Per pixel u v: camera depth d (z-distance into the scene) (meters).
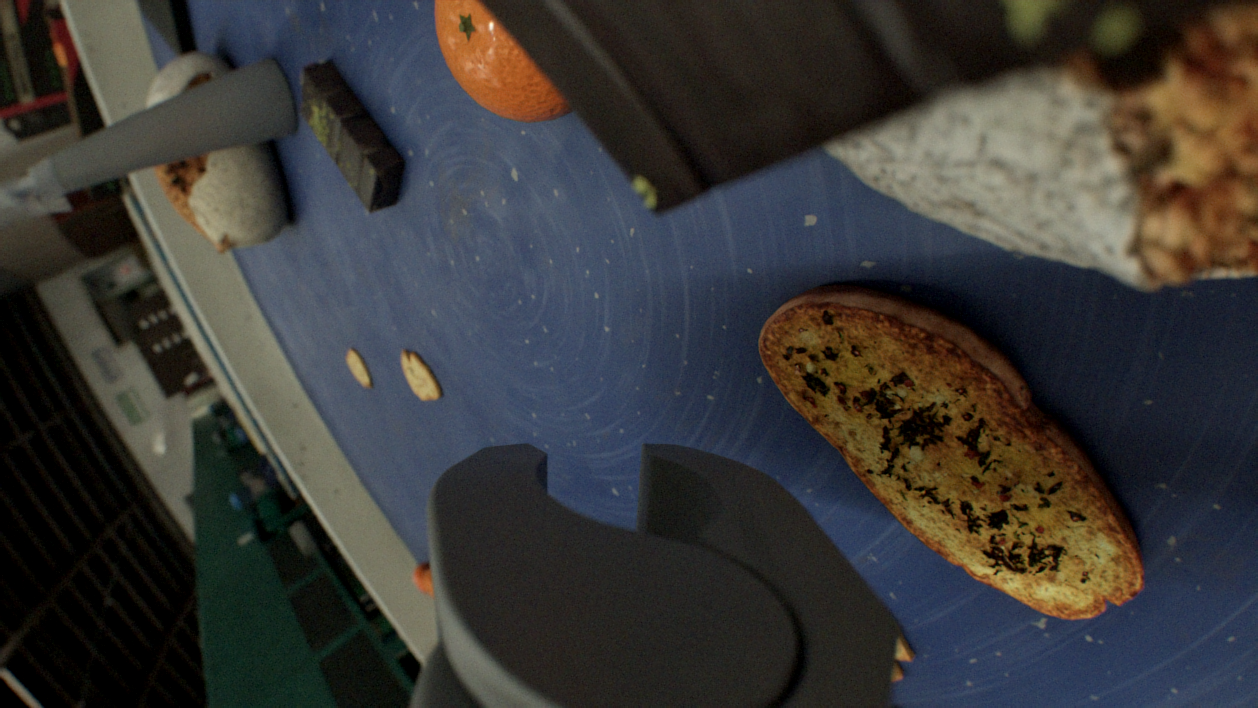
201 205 0.487
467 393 0.428
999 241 0.068
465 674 0.068
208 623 2.296
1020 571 0.130
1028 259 0.107
